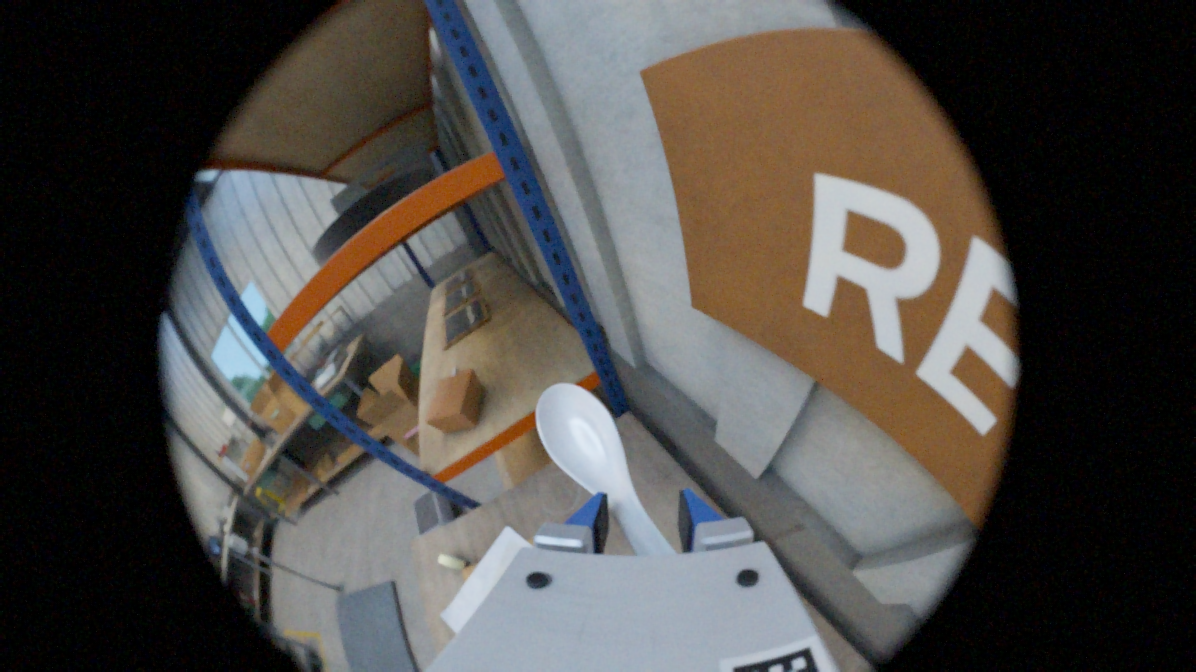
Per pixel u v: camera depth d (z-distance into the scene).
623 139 0.166
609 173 0.212
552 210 0.391
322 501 1.713
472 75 0.180
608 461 0.162
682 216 0.134
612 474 0.152
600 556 0.063
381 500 1.564
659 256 0.234
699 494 0.387
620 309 0.350
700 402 0.331
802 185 0.063
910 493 0.068
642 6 0.056
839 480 0.142
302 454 2.000
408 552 1.185
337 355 1.520
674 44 0.071
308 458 2.074
